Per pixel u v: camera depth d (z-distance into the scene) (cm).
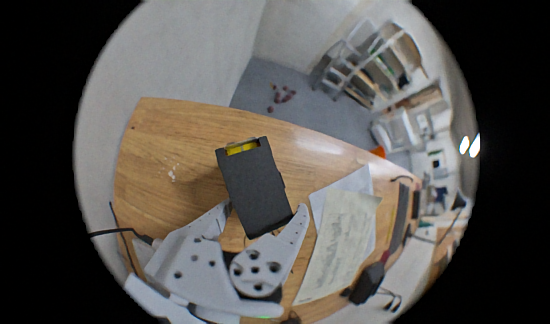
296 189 18.4
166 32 9.6
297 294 13.4
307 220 7.8
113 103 6.0
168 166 12.9
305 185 19.0
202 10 13.8
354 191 22.3
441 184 136.6
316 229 17.8
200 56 30.4
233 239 13.8
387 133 173.0
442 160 145.9
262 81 129.6
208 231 5.8
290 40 106.8
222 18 26.3
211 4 14.4
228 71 72.9
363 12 50.9
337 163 22.2
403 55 75.7
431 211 82.2
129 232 6.9
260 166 9.1
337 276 16.7
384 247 24.6
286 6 61.2
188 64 26.1
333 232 18.6
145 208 9.9
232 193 8.1
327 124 146.9
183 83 28.5
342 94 179.7
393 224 28.3
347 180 22.2
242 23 48.2
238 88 117.6
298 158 19.6
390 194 29.2
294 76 149.2
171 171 12.9
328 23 72.6
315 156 20.8
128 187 9.1
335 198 20.2
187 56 23.2
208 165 15.0
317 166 20.5
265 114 120.9
